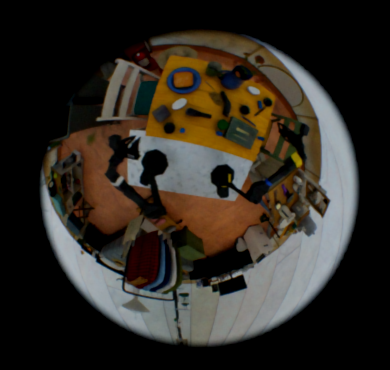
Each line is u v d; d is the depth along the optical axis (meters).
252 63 0.650
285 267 1.357
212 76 0.441
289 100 0.880
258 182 0.504
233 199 1.094
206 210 1.951
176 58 0.342
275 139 1.397
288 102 0.950
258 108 0.579
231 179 0.872
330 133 0.309
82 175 1.222
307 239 1.131
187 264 2.008
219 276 2.230
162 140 0.728
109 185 1.447
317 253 0.622
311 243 0.914
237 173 0.945
